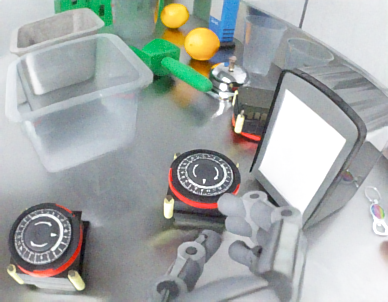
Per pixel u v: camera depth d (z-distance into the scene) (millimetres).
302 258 152
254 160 324
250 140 392
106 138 369
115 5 979
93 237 275
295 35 482
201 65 523
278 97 258
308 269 273
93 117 395
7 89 439
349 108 198
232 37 580
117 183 322
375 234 306
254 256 186
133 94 440
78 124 383
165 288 152
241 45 614
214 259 273
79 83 454
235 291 96
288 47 511
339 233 304
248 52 590
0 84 452
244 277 103
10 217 276
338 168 223
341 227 310
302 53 488
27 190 302
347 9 379
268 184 318
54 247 212
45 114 394
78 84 452
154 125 393
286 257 120
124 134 376
